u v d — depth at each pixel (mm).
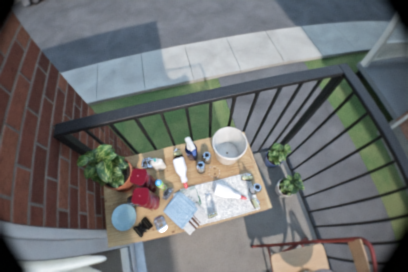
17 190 532
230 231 1522
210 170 988
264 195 948
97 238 1018
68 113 940
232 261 1424
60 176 772
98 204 1031
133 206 918
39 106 728
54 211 679
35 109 700
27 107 662
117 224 874
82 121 765
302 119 1293
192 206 894
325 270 829
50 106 801
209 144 1052
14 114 584
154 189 926
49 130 765
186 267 1413
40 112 732
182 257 1446
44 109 756
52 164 739
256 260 1420
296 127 1388
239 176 967
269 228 1521
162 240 1503
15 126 580
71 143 841
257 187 877
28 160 612
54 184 721
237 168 988
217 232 1522
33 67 722
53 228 658
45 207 639
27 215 548
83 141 1034
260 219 1555
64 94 935
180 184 961
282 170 1730
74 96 1041
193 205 896
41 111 736
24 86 655
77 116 1025
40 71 767
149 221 881
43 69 791
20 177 558
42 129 722
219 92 810
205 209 903
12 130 564
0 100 527
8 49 584
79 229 817
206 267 1410
